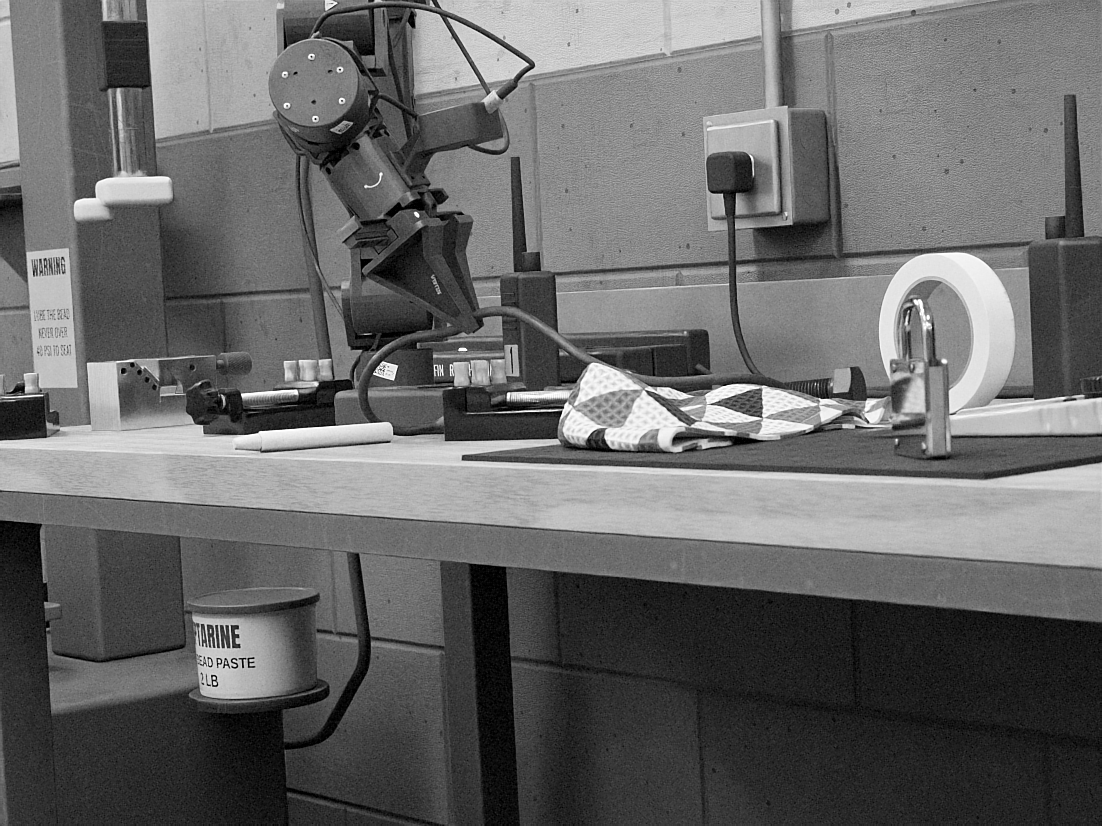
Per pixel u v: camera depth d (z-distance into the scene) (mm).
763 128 1922
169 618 2590
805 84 1966
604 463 1230
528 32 2246
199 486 1527
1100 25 1729
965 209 1842
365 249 1784
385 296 1782
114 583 2542
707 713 2121
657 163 2117
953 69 1841
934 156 1862
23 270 2683
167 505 1563
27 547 1888
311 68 1478
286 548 2652
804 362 1949
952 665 1888
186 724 2375
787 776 2046
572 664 2267
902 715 1935
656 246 2127
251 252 2662
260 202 2639
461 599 2221
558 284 2240
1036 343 1529
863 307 1892
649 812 2194
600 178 2180
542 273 1797
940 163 1858
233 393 1742
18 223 2683
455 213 1582
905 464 1096
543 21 2227
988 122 1817
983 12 1813
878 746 1959
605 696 2232
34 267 2576
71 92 2503
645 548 1188
